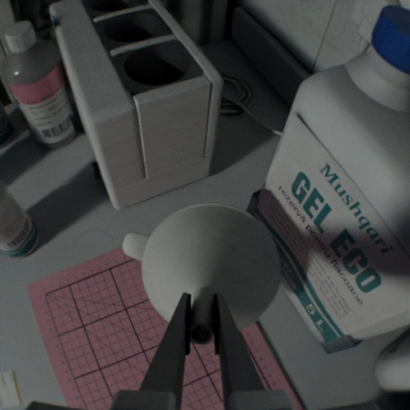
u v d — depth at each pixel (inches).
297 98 9.06
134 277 14.84
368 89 8.09
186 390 12.67
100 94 11.13
